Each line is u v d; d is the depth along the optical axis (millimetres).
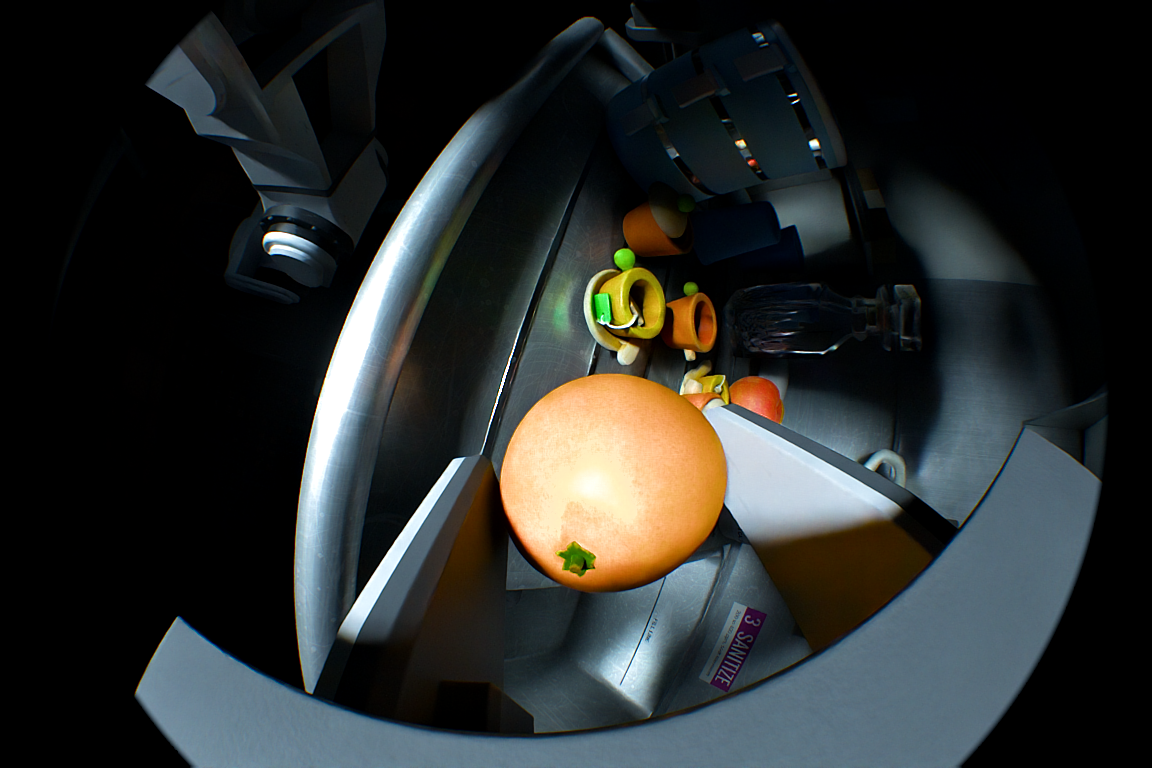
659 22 195
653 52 1321
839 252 532
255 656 455
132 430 257
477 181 141
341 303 634
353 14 64
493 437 193
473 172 137
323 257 268
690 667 482
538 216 203
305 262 257
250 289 389
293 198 194
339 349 113
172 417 391
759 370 483
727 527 408
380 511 150
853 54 393
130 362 246
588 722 391
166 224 264
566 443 52
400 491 158
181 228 320
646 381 64
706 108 160
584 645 600
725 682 416
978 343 248
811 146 143
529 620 579
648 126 199
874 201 382
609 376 65
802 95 108
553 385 222
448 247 141
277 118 82
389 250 120
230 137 69
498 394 195
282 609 589
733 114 152
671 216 207
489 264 184
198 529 423
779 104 125
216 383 502
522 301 201
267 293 414
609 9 1321
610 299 211
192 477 432
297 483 684
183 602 298
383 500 151
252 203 412
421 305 136
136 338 259
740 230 282
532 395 211
